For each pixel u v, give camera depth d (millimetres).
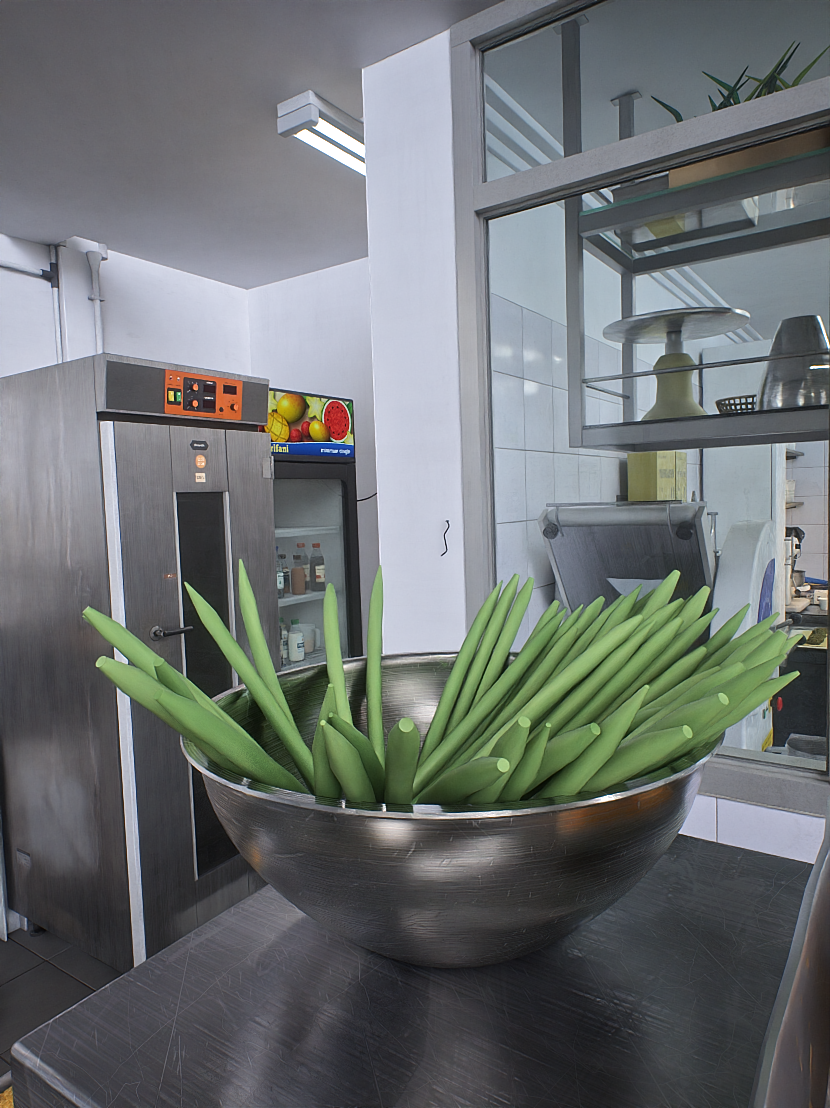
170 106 1785
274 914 342
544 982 288
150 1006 282
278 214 2602
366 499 3115
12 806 2487
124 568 2060
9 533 2357
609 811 240
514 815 222
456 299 1564
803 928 242
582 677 361
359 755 218
